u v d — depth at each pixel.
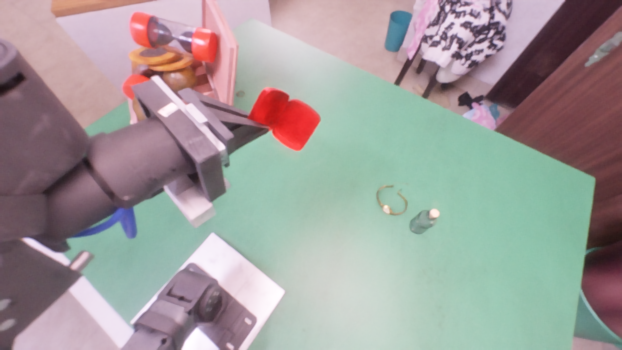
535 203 0.633
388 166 0.675
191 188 0.259
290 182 0.643
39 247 0.551
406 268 0.548
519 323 0.502
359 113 0.765
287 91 0.803
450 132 0.739
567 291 0.534
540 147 0.891
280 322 0.491
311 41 2.069
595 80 0.673
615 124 0.719
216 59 0.635
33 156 0.129
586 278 0.848
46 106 0.132
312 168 0.665
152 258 0.543
